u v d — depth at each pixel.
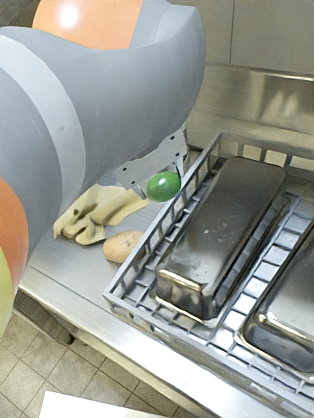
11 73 0.195
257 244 0.748
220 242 0.683
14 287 0.169
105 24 0.297
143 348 0.777
